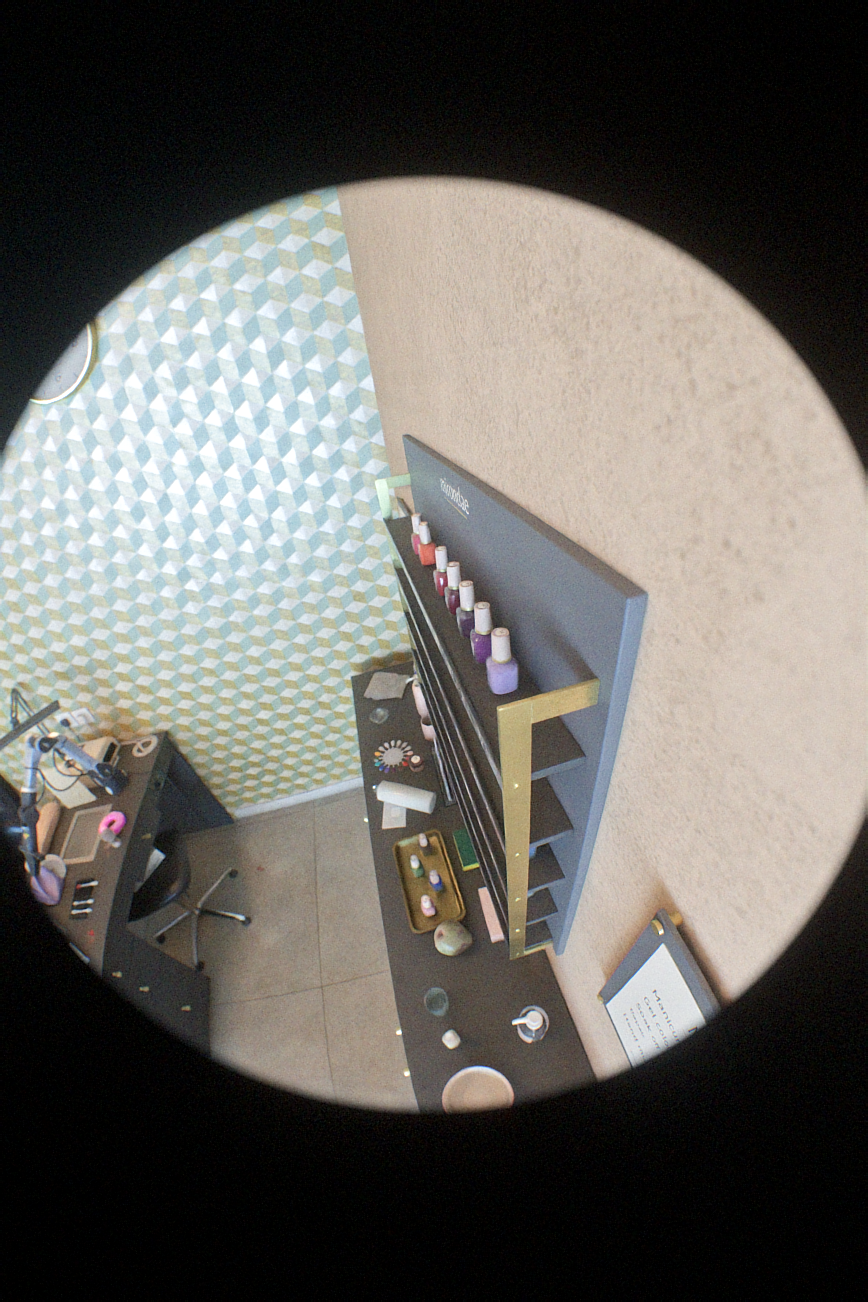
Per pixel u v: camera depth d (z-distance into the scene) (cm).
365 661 183.7
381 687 161.4
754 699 18.2
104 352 99.7
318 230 97.0
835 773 14.2
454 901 95.8
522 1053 68.5
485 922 91.1
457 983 81.4
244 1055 128.3
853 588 12.2
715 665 20.4
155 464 121.6
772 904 18.6
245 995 149.0
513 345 31.9
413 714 150.0
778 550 15.1
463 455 54.1
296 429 126.8
